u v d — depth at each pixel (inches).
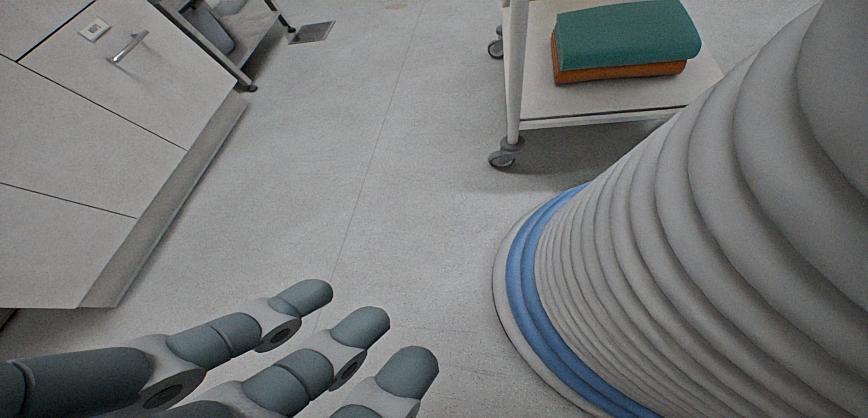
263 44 58.05
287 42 56.56
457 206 31.43
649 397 11.64
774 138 4.66
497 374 23.21
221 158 43.09
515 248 20.71
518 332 20.16
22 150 25.03
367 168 36.59
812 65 4.29
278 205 36.42
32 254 25.86
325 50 52.40
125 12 31.07
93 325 32.93
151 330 31.19
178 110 36.46
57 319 34.33
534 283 17.21
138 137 32.72
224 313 30.51
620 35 23.73
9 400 2.73
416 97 41.40
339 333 5.67
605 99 24.94
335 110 43.47
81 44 28.07
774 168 4.53
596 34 24.36
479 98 38.87
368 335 5.80
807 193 4.16
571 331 14.09
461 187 32.52
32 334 33.95
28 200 25.48
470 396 22.84
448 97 40.12
